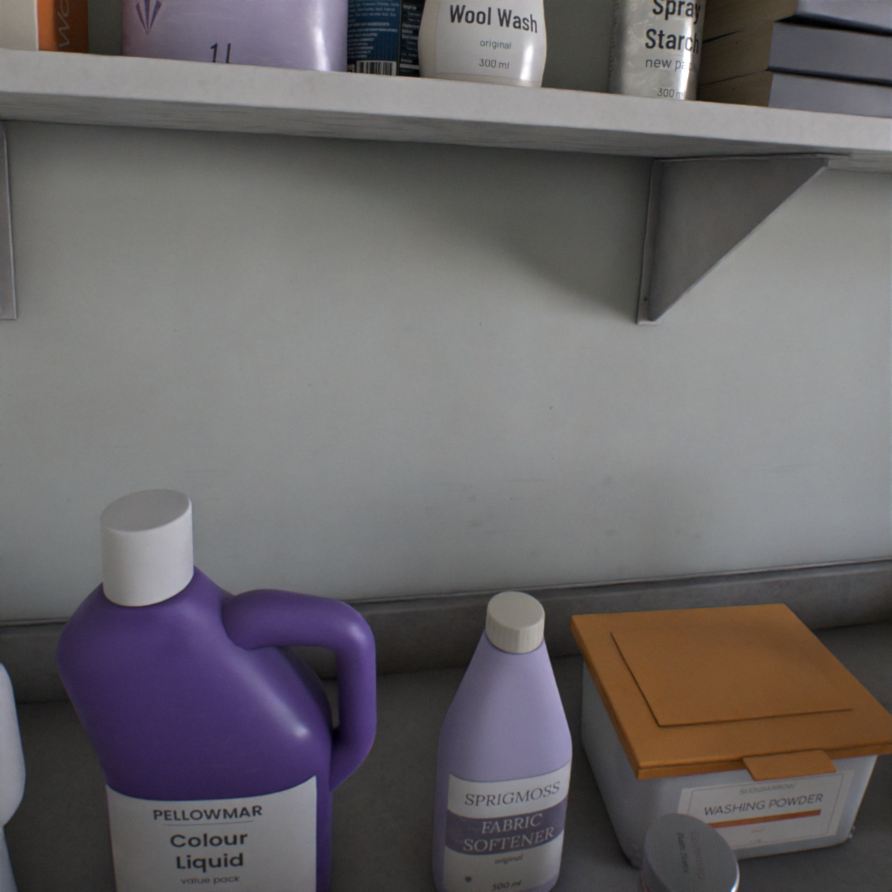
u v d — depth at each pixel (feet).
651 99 1.008
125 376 1.709
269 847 1.171
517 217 1.832
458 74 1.197
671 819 1.215
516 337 1.894
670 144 1.248
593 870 1.406
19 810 1.456
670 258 1.820
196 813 1.135
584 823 1.514
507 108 0.969
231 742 1.129
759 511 2.164
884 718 1.431
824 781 1.394
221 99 0.894
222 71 0.888
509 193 1.816
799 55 1.261
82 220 1.624
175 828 1.137
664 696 1.469
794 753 1.336
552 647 2.042
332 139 1.704
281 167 1.692
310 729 1.201
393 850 1.430
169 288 1.692
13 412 1.671
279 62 1.178
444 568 1.981
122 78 0.866
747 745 1.349
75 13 1.303
